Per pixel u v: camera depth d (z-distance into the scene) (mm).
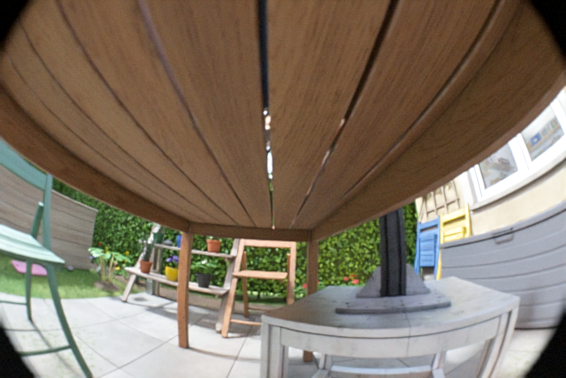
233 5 82
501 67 56
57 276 717
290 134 218
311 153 256
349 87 145
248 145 243
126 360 367
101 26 65
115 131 199
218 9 83
